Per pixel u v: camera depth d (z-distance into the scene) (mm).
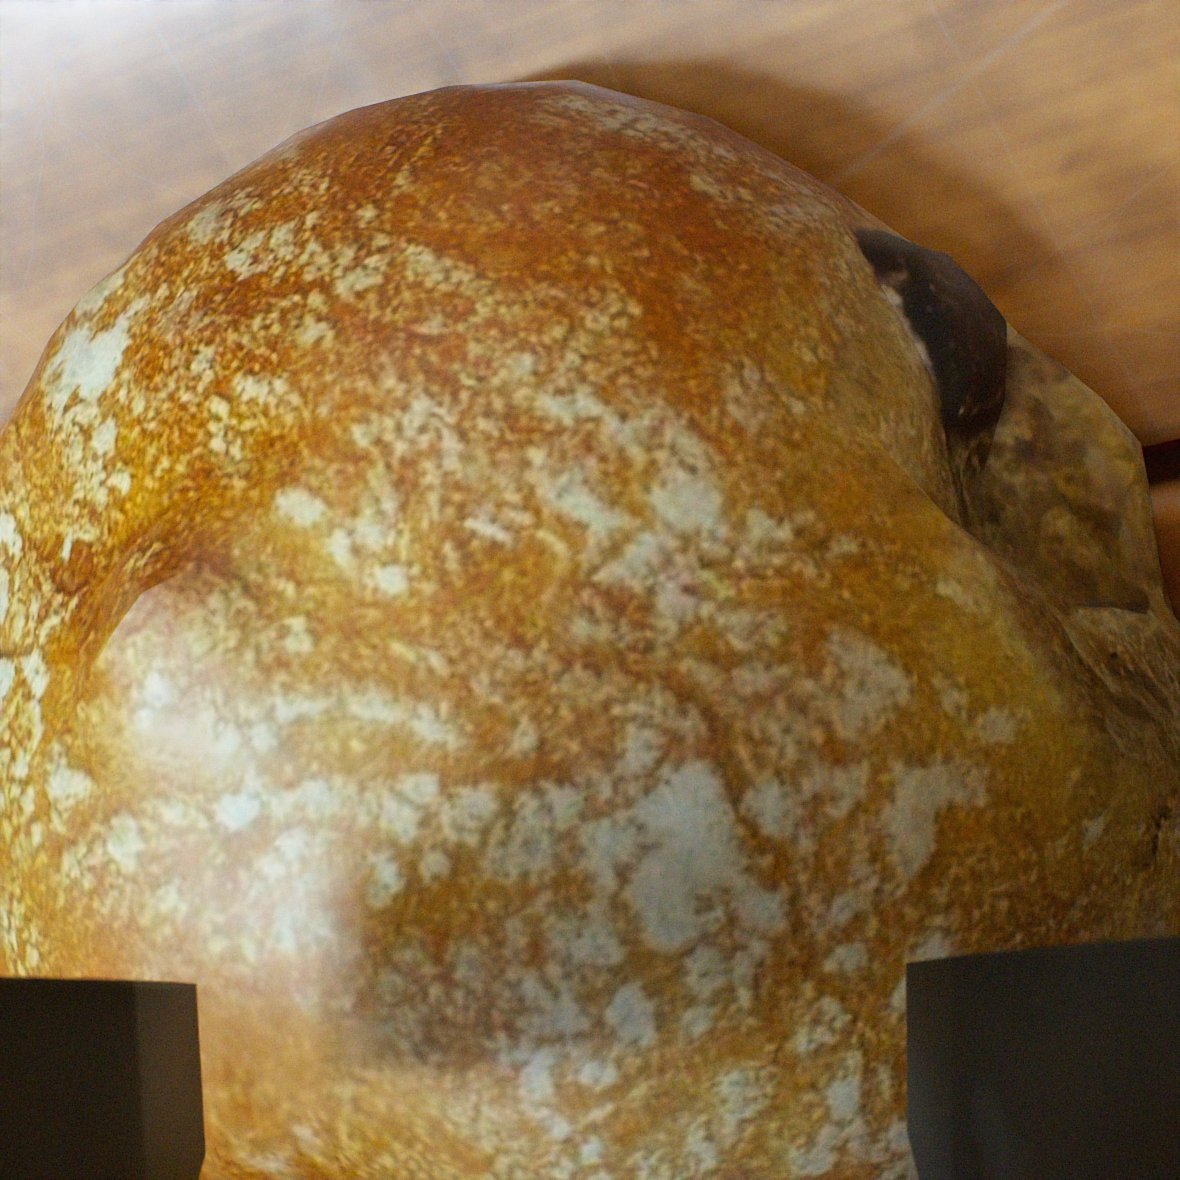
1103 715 137
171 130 180
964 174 158
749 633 125
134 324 144
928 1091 111
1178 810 143
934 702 129
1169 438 161
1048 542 148
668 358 129
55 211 188
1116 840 136
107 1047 99
